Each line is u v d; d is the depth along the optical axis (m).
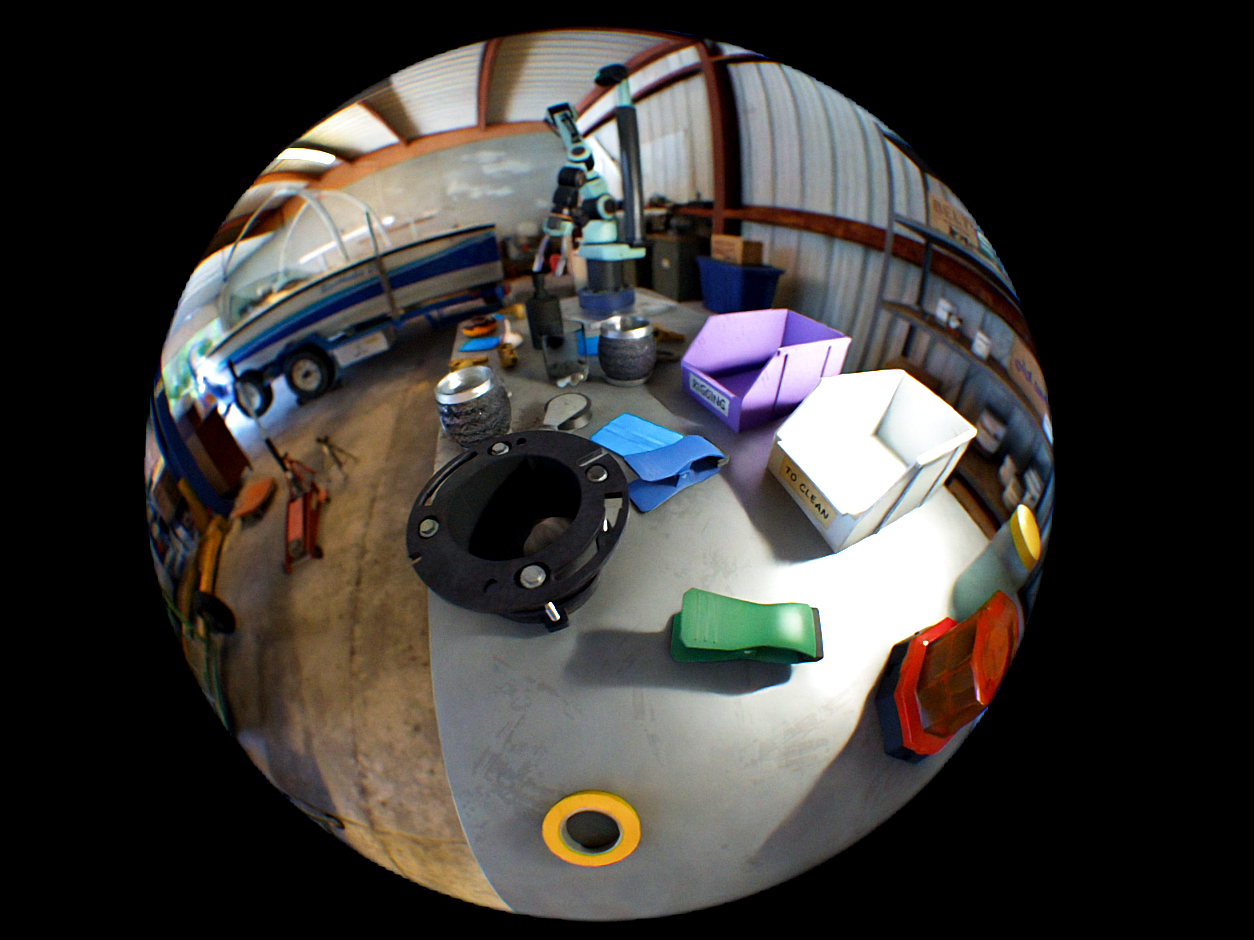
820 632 0.202
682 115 1.953
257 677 0.761
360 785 0.560
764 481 0.359
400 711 0.815
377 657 0.959
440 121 3.089
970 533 0.248
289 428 2.486
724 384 0.520
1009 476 0.587
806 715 0.177
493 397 0.399
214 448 1.481
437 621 0.265
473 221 5.356
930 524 0.276
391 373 2.978
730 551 0.298
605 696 0.214
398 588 1.188
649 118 2.407
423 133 3.431
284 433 2.427
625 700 0.211
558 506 0.323
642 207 0.641
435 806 0.572
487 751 0.182
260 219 2.532
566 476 0.277
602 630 0.255
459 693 0.217
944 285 0.887
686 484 0.358
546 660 0.238
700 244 2.555
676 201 2.879
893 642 0.198
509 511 0.322
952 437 0.260
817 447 0.375
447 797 0.606
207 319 3.004
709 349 0.488
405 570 1.254
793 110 0.968
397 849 0.368
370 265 2.361
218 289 3.011
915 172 0.530
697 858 0.106
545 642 0.250
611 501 0.359
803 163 1.314
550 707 0.209
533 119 4.024
